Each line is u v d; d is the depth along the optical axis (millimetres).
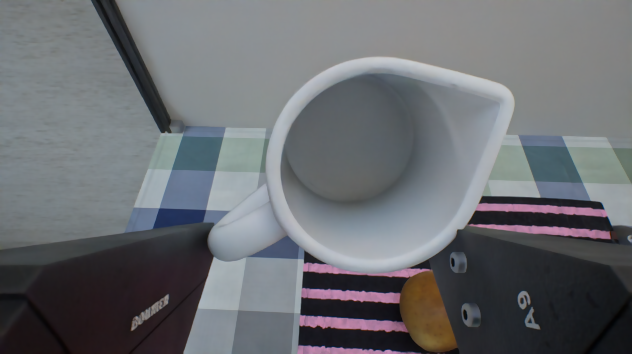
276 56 533
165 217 563
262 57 536
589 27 473
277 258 522
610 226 538
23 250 71
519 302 76
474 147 113
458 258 105
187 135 657
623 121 606
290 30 497
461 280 108
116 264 75
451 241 113
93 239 89
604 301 54
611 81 541
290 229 113
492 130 105
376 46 511
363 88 204
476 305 98
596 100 572
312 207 169
